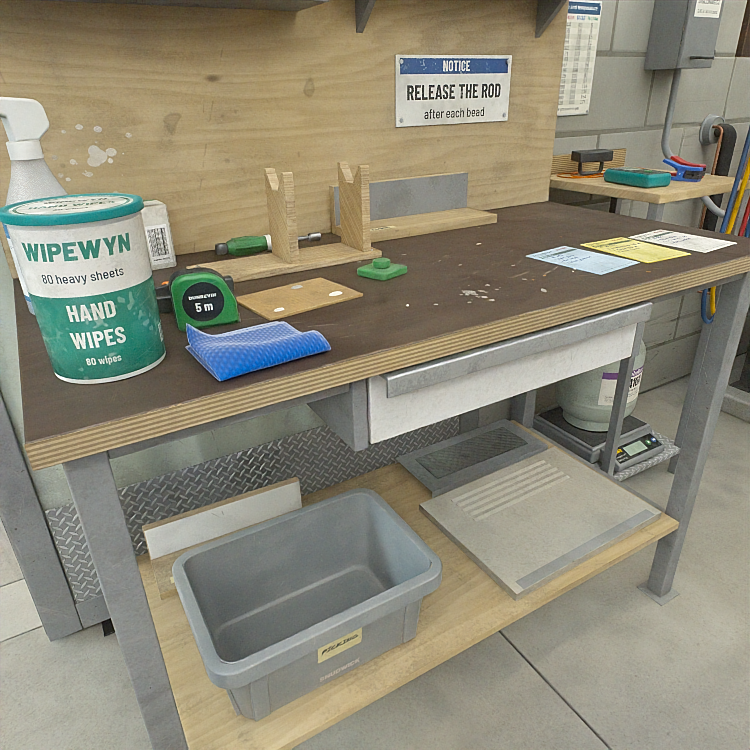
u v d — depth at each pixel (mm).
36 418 528
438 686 1211
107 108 922
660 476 1842
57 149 909
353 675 973
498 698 1184
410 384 691
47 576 1247
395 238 1138
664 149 1793
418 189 1244
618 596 1413
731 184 1415
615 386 1677
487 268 935
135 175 978
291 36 1021
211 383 584
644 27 1631
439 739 1112
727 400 2163
